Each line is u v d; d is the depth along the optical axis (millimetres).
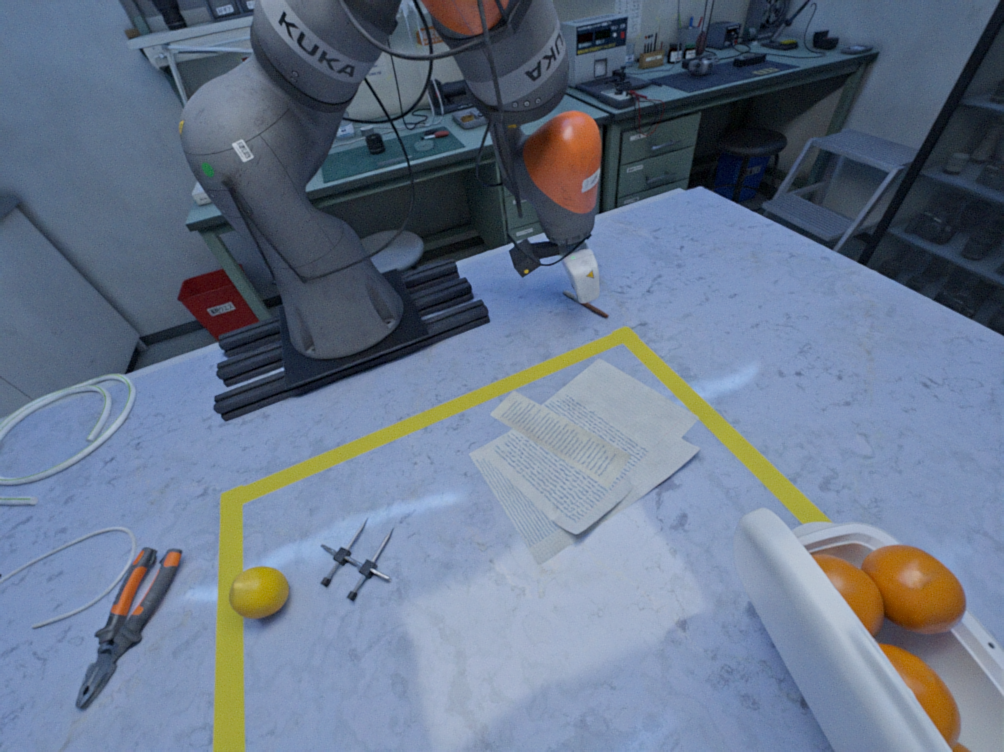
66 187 1656
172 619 553
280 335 937
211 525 644
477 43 417
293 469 700
